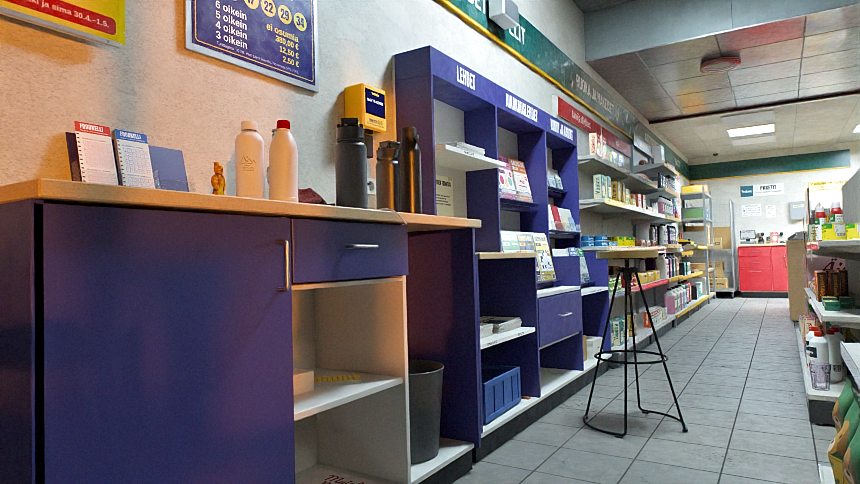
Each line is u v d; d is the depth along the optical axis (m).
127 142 1.419
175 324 1.080
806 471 2.033
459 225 1.989
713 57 4.974
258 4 1.808
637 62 5.051
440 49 2.818
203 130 1.633
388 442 1.787
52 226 0.904
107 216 0.979
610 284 4.093
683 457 2.204
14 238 0.906
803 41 4.668
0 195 0.936
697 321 6.446
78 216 0.939
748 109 6.734
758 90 6.045
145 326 1.029
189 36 1.590
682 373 3.721
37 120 1.266
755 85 5.858
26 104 1.249
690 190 8.769
